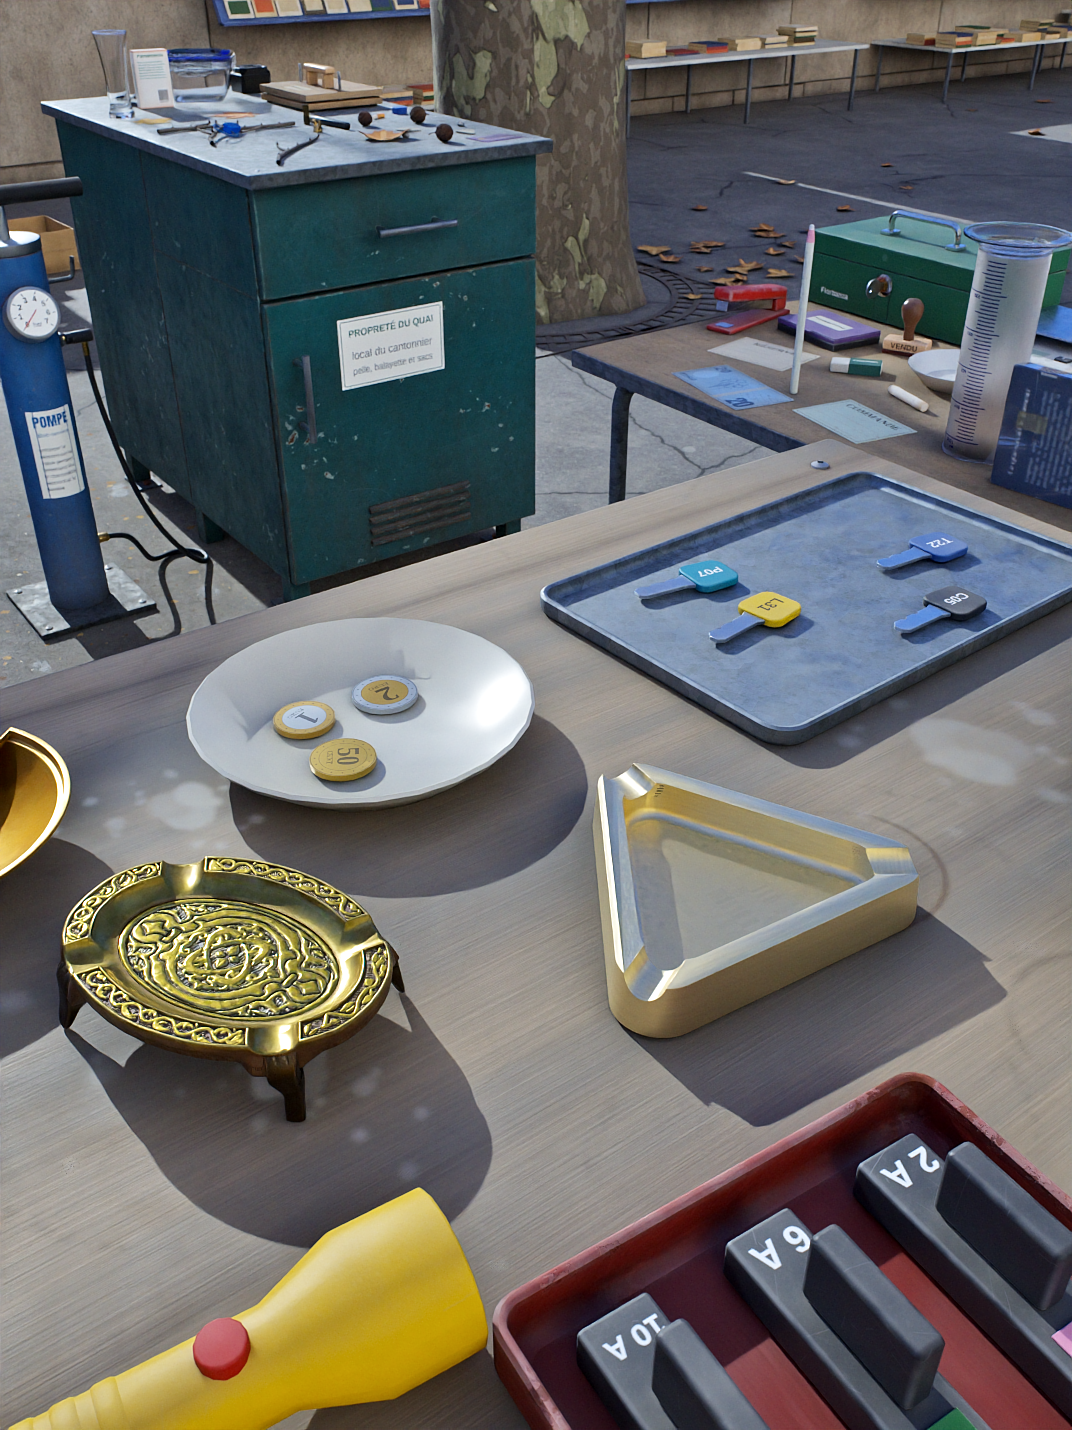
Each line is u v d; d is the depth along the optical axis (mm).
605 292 4155
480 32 3756
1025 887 416
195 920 373
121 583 2547
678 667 527
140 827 443
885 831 441
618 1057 356
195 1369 253
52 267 4618
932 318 1519
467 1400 275
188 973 355
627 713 504
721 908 399
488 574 605
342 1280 262
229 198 2076
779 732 479
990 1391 274
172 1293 296
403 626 529
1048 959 388
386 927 400
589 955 390
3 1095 345
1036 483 1125
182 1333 288
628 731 493
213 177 2100
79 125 2486
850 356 1472
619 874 392
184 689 518
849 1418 264
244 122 2402
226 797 457
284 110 2530
